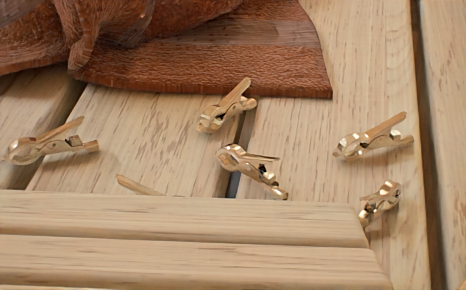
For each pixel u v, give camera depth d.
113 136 0.477
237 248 0.322
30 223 0.343
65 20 0.517
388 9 0.642
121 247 0.317
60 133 0.447
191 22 0.570
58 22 0.535
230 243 0.343
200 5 0.566
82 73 0.521
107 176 0.445
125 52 0.545
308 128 0.494
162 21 0.569
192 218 0.355
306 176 0.453
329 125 0.498
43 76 0.531
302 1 0.647
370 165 0.465
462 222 0.426
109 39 0.541
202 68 0.537
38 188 0.433
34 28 0.531
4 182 0.437
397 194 0.437
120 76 0.522
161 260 0.305
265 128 0.492
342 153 0.461
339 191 0.443
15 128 0.479
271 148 0.474
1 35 0.538
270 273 0.296
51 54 0.521
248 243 0.343
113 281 0.290
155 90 0.518
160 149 0.468
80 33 0.513
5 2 0.536
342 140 0.463
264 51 0.562
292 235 0.345
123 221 0.349
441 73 0.559
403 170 0.462
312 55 0.560
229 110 0.489
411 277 0.390
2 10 0.538
